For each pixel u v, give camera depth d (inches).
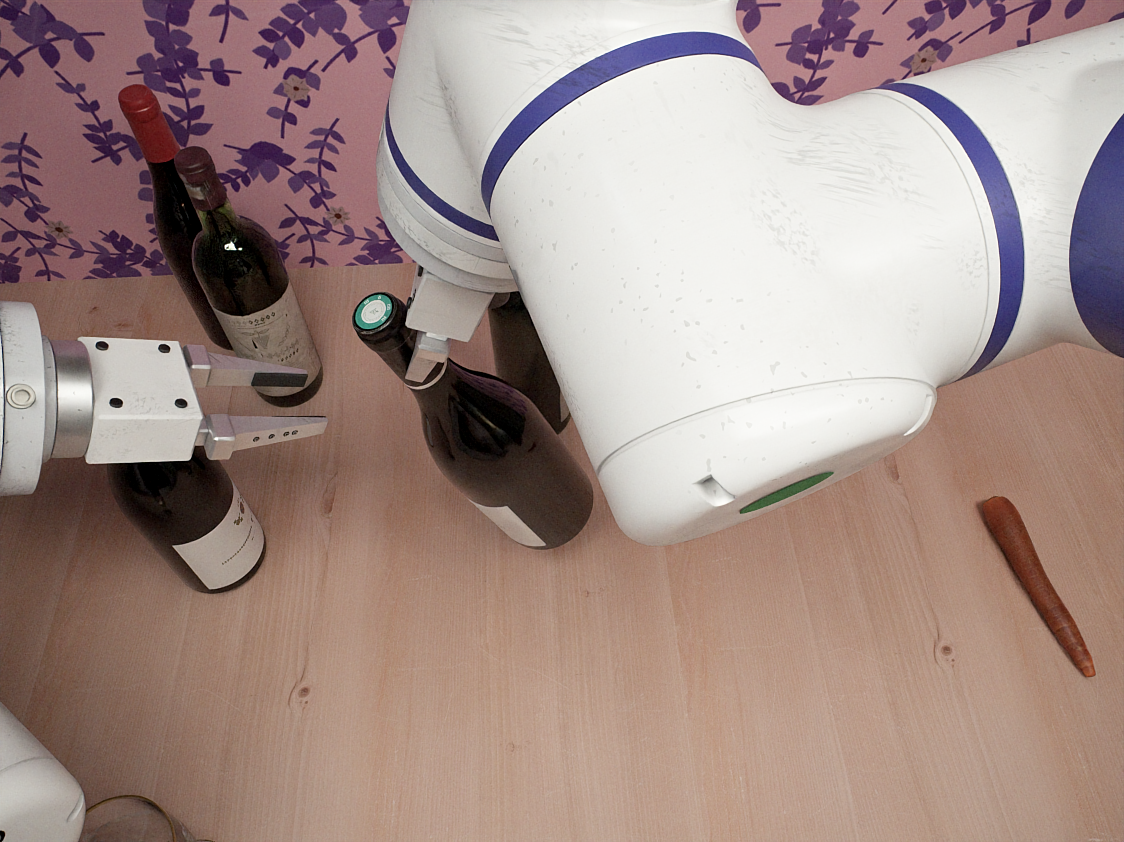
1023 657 29.99
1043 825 26.99
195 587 30.96
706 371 8.73
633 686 29.54
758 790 27.63
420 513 33.36
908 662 29.93
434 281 16.06
